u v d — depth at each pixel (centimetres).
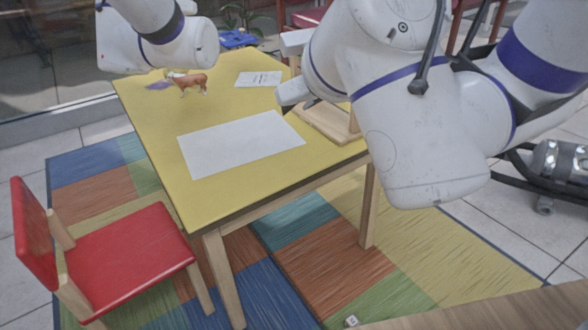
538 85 30.2
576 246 114.6
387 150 30.3
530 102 31.6
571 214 126.0
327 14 33.4
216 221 65.0
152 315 101.5
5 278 115.5
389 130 29.6
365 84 30.2
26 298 108.9
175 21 56.6
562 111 34.6
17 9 262.8
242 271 112.3
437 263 111.2
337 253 116.3
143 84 119.4
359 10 27.2
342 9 29.3
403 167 29.5
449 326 44.6
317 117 91.1
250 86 113.2
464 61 33.5
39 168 166.4
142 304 104.6
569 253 112.5
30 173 163.5
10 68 284.6
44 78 262.8
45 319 102.8
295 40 46.4
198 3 377.1
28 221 65.3
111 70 65.7
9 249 125.7
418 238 119.8
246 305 102.5
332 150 81.4
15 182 72.7
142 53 63.6
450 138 28.2
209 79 120.2
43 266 61.4
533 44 28.8
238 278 110.2
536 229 121.2
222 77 121.1
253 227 127.7
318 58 36.3
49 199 146.8
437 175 28.3
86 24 329.4
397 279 107.1
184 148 85.1
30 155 176.2
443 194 28.3
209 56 64.6
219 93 110.4
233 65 130.2
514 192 136.8
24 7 267.3
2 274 116.9
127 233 91.6
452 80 29.8
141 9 51.1
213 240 71.0
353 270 110.5
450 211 130.1
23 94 239.8
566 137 165.7
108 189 150.1
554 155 116.5
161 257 84.6
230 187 72.2
